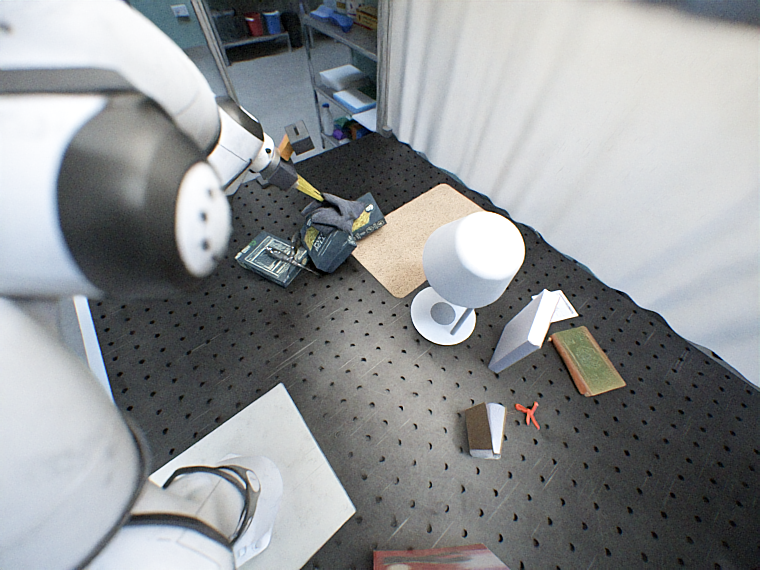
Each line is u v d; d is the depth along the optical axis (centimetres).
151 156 12.5
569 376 69.8
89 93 13.0
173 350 69.4
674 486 57.8
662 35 53.3
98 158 11.3
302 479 54.8
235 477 41.8
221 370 67.4
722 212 58.7
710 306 69.7
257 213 97.5
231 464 48.9
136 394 63.4
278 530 50.5
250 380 66.1
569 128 73.2
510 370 70.1
